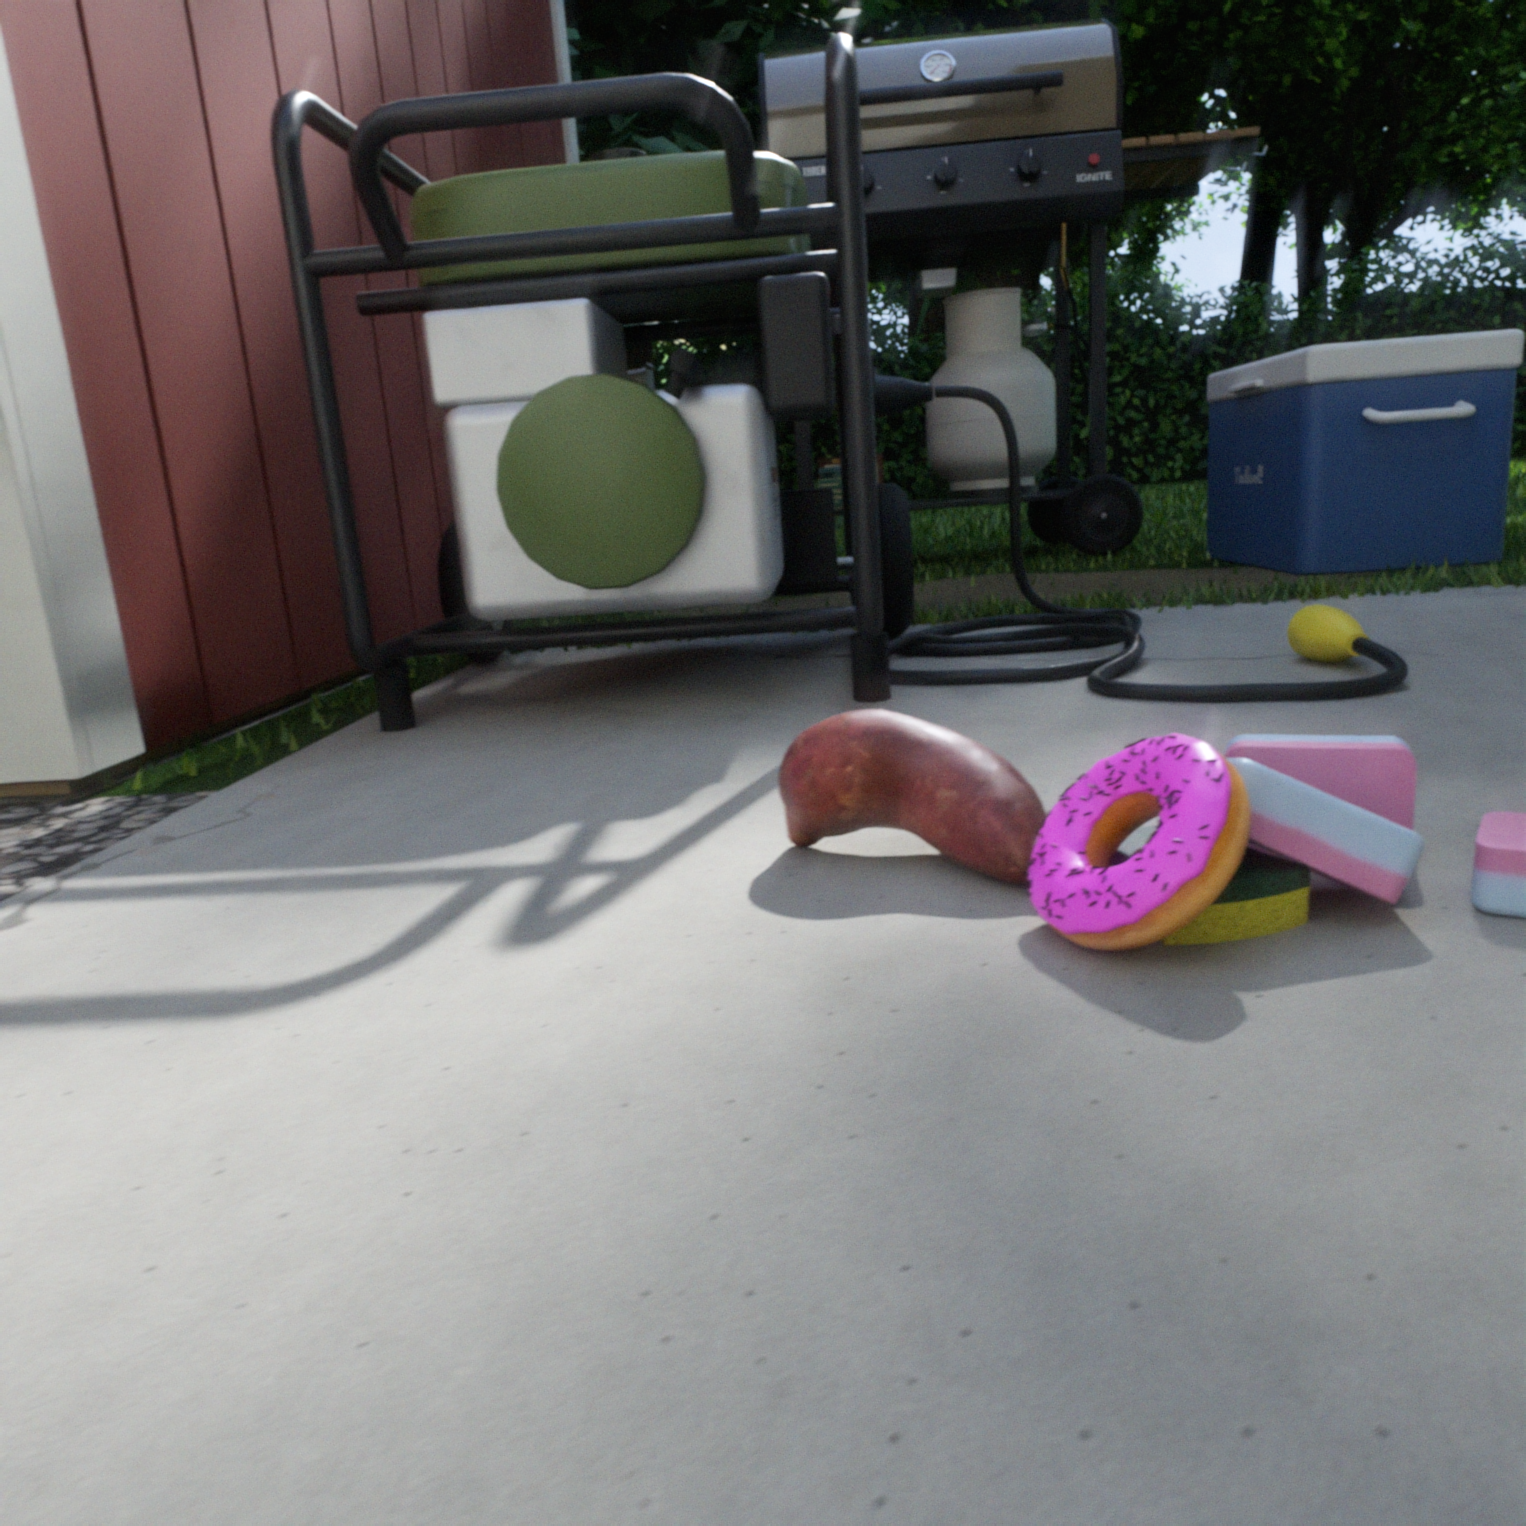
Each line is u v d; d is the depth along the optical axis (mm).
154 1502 259
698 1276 320
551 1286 321
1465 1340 277
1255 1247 315
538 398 1036
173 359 1141
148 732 1065
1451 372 1848
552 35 2950
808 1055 439
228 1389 291
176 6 1183
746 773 881
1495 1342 276
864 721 634
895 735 628
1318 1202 332
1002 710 1041
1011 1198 344
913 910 578
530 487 1054
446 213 1110
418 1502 254
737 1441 264
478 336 1078
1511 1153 348
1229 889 508
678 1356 291
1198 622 1495
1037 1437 259
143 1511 257
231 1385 293
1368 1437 252
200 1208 370
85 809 924
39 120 962
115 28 1076
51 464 925
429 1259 336
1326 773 592
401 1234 349
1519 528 2476
